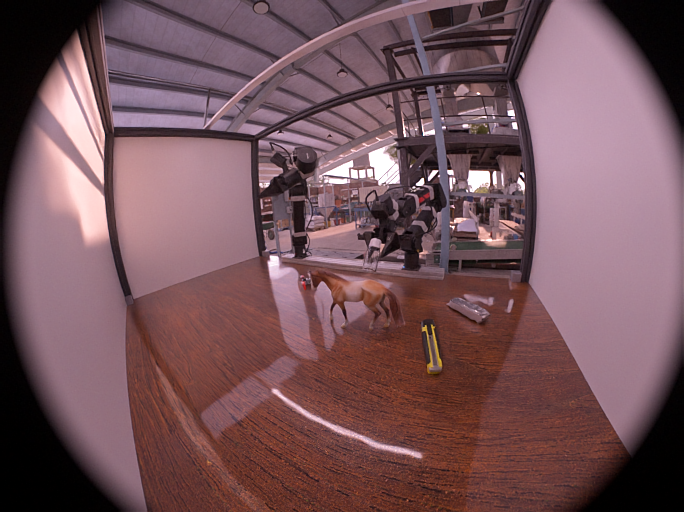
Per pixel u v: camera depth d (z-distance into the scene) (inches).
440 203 32.19
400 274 31.70
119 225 19.32
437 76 21.76
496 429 5.87
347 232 282.81
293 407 9.71
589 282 7.82
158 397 7.20
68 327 3.12
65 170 4.24
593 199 7.33
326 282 18.67
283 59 17.62
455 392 9.64
